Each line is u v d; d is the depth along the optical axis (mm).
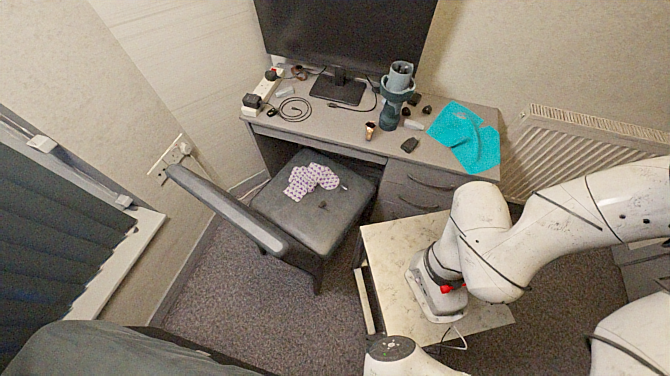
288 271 1421
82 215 851
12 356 759
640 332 211
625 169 335
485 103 1068
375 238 856
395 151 919
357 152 1001
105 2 697
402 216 1327
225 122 1225
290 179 1149
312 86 1078
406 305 751
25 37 580
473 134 943
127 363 676
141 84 879
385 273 797
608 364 211
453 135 963
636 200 312
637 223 316
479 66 949
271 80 1046
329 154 1719
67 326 734
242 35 989
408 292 769
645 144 908
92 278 965
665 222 296
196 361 776
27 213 720
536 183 1239
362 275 1418
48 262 794
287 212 1070
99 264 993
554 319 1321
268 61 1174
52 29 621
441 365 334
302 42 919
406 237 860
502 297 431
